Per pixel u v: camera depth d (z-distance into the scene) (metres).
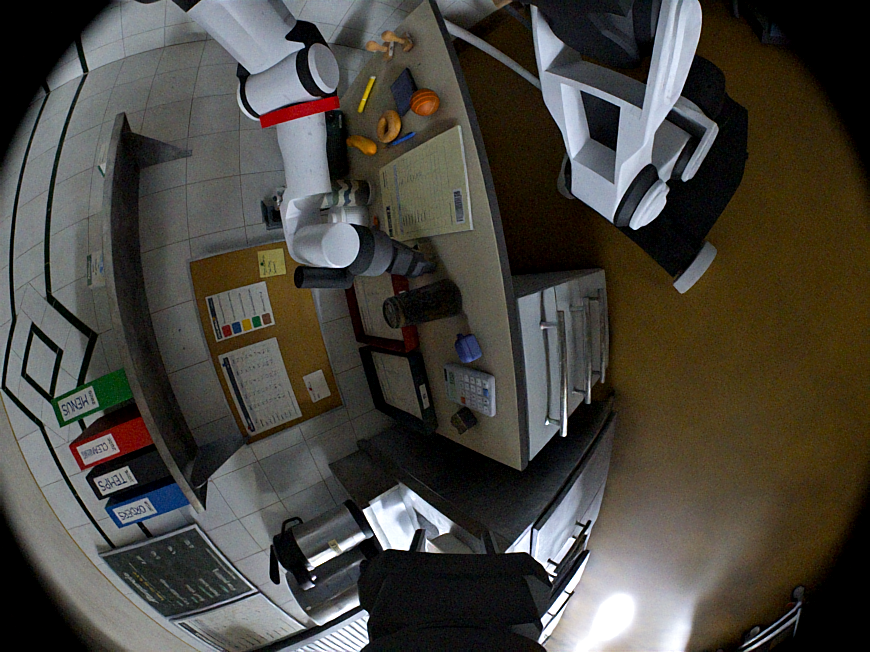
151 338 0.543
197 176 0.576
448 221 0.509
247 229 0.728
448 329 0.620
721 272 0.568
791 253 0.316
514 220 1.177
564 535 0.679
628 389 0.973
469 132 0.404
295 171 0.294
